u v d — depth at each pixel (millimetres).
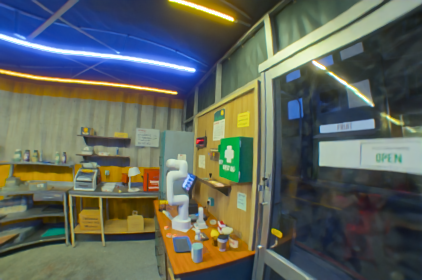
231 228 1105
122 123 2639
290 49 728
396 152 351
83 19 1284
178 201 1203
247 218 1042
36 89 2029
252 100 1092
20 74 1918
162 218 1393
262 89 941
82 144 2328
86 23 1354
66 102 2250
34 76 1955
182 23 1309
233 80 1548
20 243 1588
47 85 2081
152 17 1273
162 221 1329
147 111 2827
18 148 1882
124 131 2664
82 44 1660
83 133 2178
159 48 1887
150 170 2461
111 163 2531
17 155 1771
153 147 2856
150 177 2355
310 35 611
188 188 1805
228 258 853
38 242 1758
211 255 882
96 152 2432
